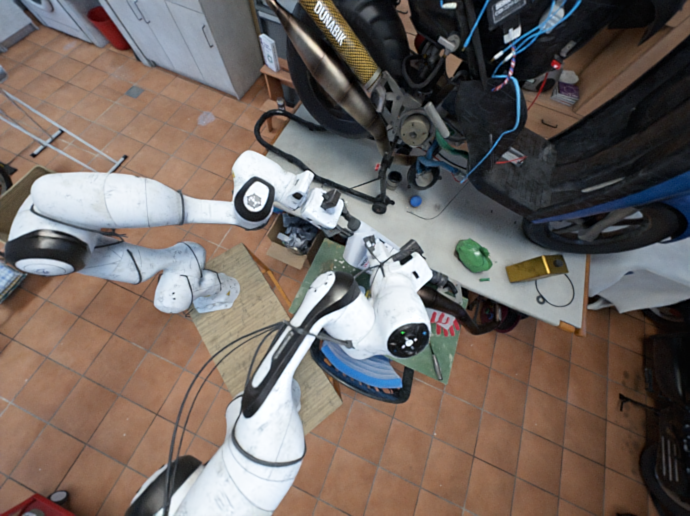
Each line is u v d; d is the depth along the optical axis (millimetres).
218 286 898
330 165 1207
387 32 613
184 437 1412
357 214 1125
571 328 1012
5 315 1562
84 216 392
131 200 409
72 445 1366
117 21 2017
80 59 2343
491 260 1093
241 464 265
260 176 520
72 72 2282
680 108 566
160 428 1419
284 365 300
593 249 997
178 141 2102
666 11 390
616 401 1636
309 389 962
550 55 486
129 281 603
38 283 1640
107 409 1432
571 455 1513
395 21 615
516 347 1711
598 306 1658
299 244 1375
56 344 1527
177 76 2357
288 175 551
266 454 269
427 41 664
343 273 373
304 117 1301
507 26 430
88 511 1279
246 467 263
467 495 1411
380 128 781
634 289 1370
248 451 269
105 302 1628
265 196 510
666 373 1468
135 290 1667
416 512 1369
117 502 1299
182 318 1627
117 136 2077
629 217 1292
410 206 1159
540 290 1060
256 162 514
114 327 1581
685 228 808
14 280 1516
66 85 2225
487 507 1399
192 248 742
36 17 2496
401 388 935
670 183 527
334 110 930
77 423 1401
